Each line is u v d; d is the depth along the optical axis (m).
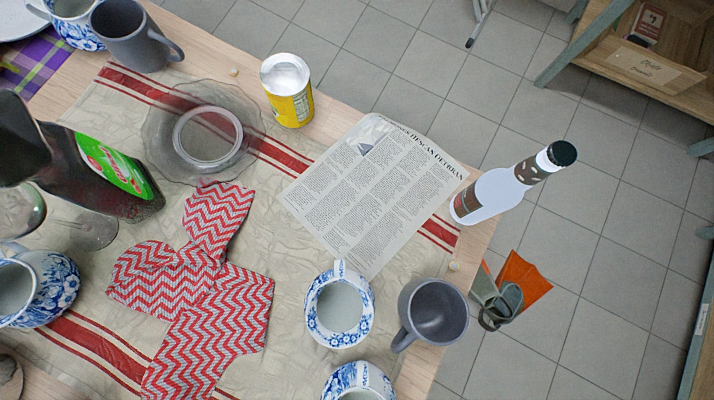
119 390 0.467
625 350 1.348
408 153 0.570
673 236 1.470
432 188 0.555
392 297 0.509
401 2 1.722
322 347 0.489
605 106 1.615
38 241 0.512
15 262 0.440
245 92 0.587
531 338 1.344
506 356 1.323
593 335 1.357
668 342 1.362
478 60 1.655
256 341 0.473
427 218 0.542
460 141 1.545
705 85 1.416
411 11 1.711
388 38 1.668
